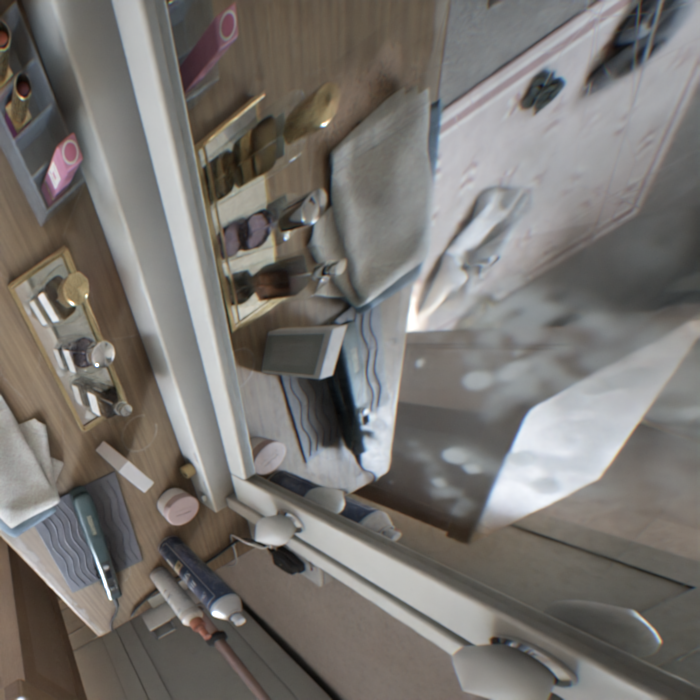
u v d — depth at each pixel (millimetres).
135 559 600
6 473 418
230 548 652
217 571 1216
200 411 408
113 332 380
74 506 461
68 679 997
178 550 553
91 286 349
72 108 257
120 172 267
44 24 232
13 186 293
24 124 259
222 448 447
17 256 321
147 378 420
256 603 1006
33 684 777
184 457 494
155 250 303
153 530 574
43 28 235
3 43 217
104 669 1227
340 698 834
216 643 595
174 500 498
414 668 477
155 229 294
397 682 542
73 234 322
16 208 302
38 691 777
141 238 295
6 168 286
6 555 1204
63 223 315
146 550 598
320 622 673
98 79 237
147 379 420
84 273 342
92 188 297
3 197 296
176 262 312
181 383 381
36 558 546
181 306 335
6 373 377
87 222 319
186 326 347
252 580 909
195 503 505
